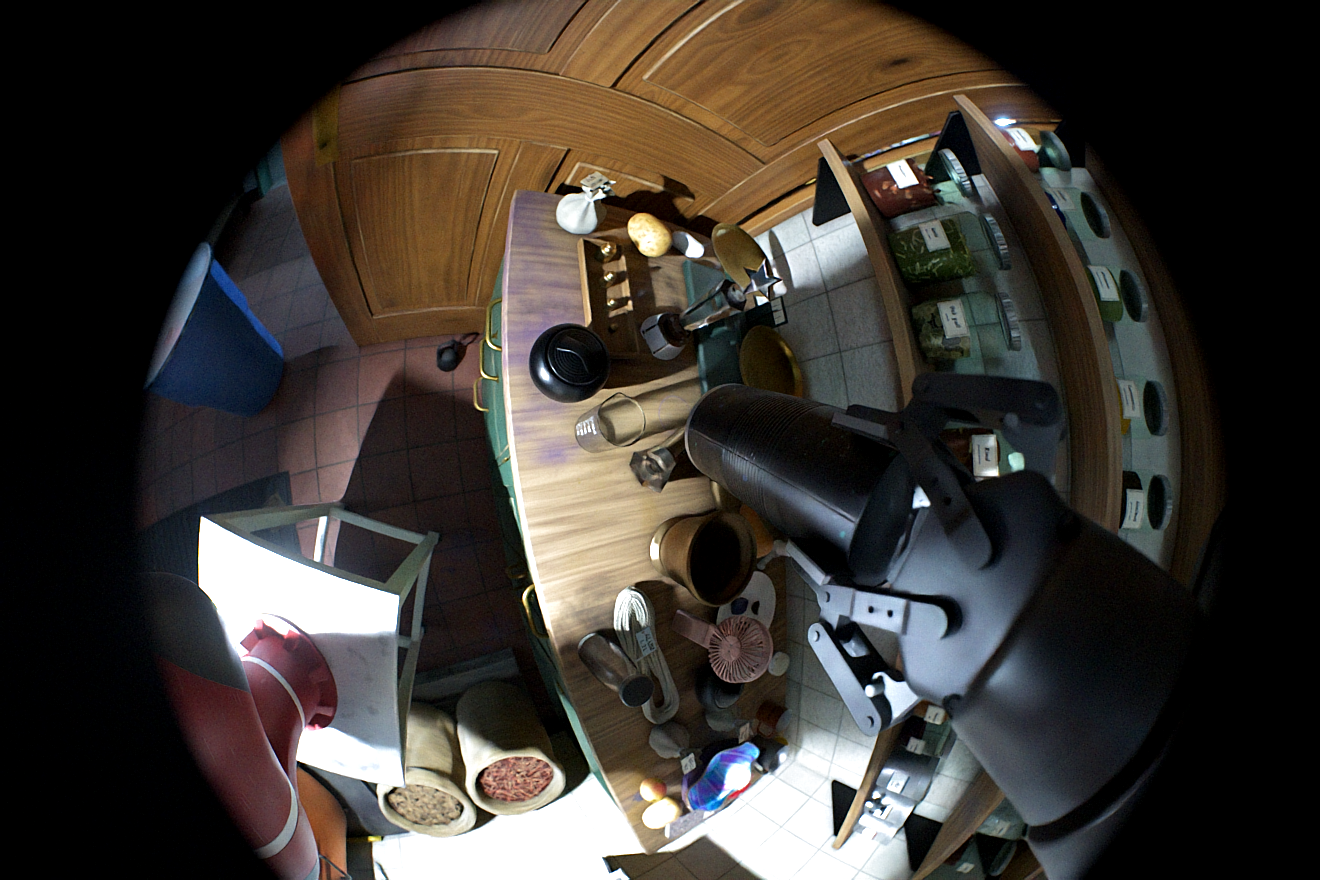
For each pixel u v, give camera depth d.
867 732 0.091
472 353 1.020
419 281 0.574
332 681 0.243
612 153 0.363
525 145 0.285
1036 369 0.290
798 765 0.879
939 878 0.250
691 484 0.607
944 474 0.081
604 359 0.405
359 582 0.303
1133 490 0.122
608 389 0.496
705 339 0.586
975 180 0.208
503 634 1.149
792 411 0.199
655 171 0.434
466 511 1.061
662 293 0.545
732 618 0.494
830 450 0.159
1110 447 0.130
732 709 0.638
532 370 0.363
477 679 0.988
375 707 0.289
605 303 0.460
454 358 0.926
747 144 0.362
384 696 0.303
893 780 0.443
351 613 0.286
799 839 0.576
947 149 0.161
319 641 0.244
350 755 0.234
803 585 0.801
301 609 0.230
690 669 0.628
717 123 0.306
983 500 0.071
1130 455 0.157
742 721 0.597
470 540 1.073
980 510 0.072
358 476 0.789
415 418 0.914
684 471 0.596
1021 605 0.053
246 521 0.209
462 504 1.051
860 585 0.136
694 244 0.523
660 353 0.535
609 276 0.442
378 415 0.819
